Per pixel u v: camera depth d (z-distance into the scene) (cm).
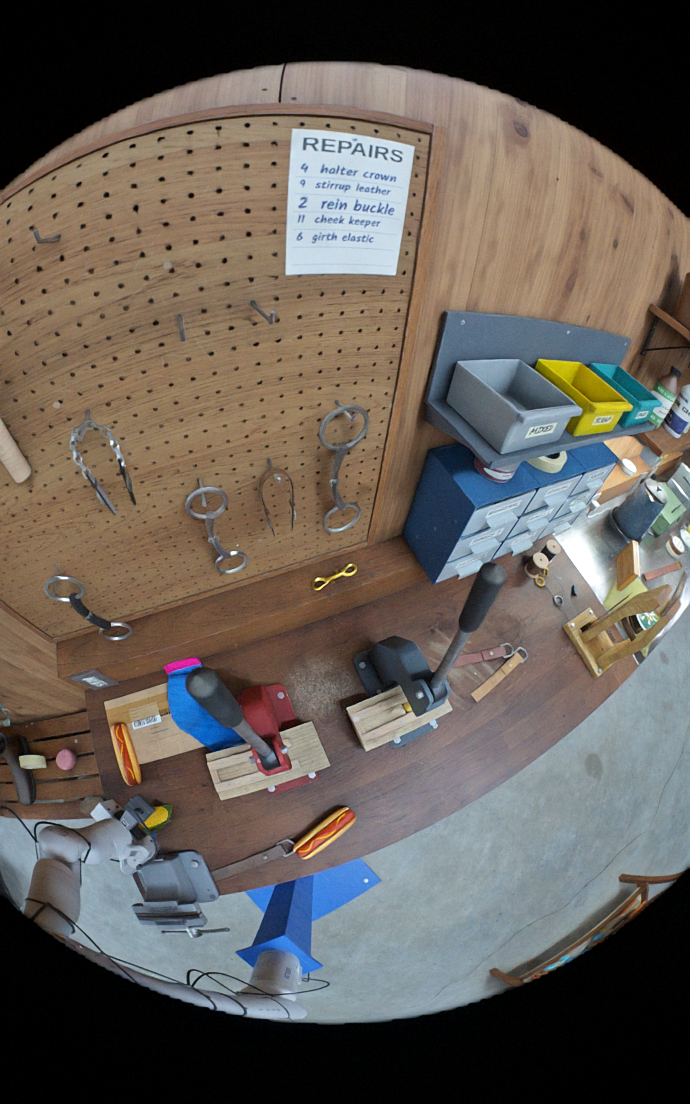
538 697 73.4
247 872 50.0
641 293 44.6
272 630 79.2
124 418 35.1
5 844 79.0
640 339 57.4
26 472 30.0
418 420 57.4
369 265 31.3
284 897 71.3
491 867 105.6
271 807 59.3
